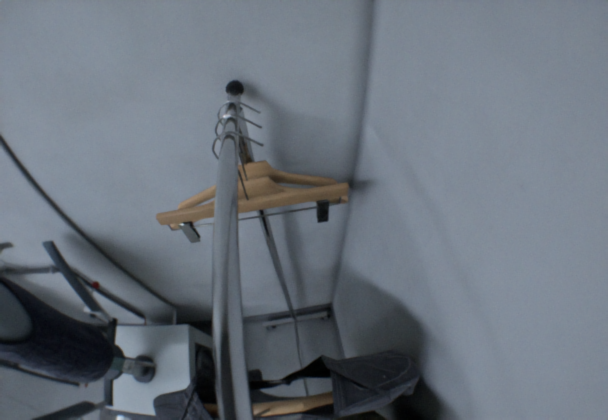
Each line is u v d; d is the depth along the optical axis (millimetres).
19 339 300
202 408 238
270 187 463
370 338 771
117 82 385
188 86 437
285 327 1614
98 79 365
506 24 146
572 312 120
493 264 225
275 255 803
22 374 1043
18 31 212
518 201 185
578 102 105
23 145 388
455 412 278
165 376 944
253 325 1624
